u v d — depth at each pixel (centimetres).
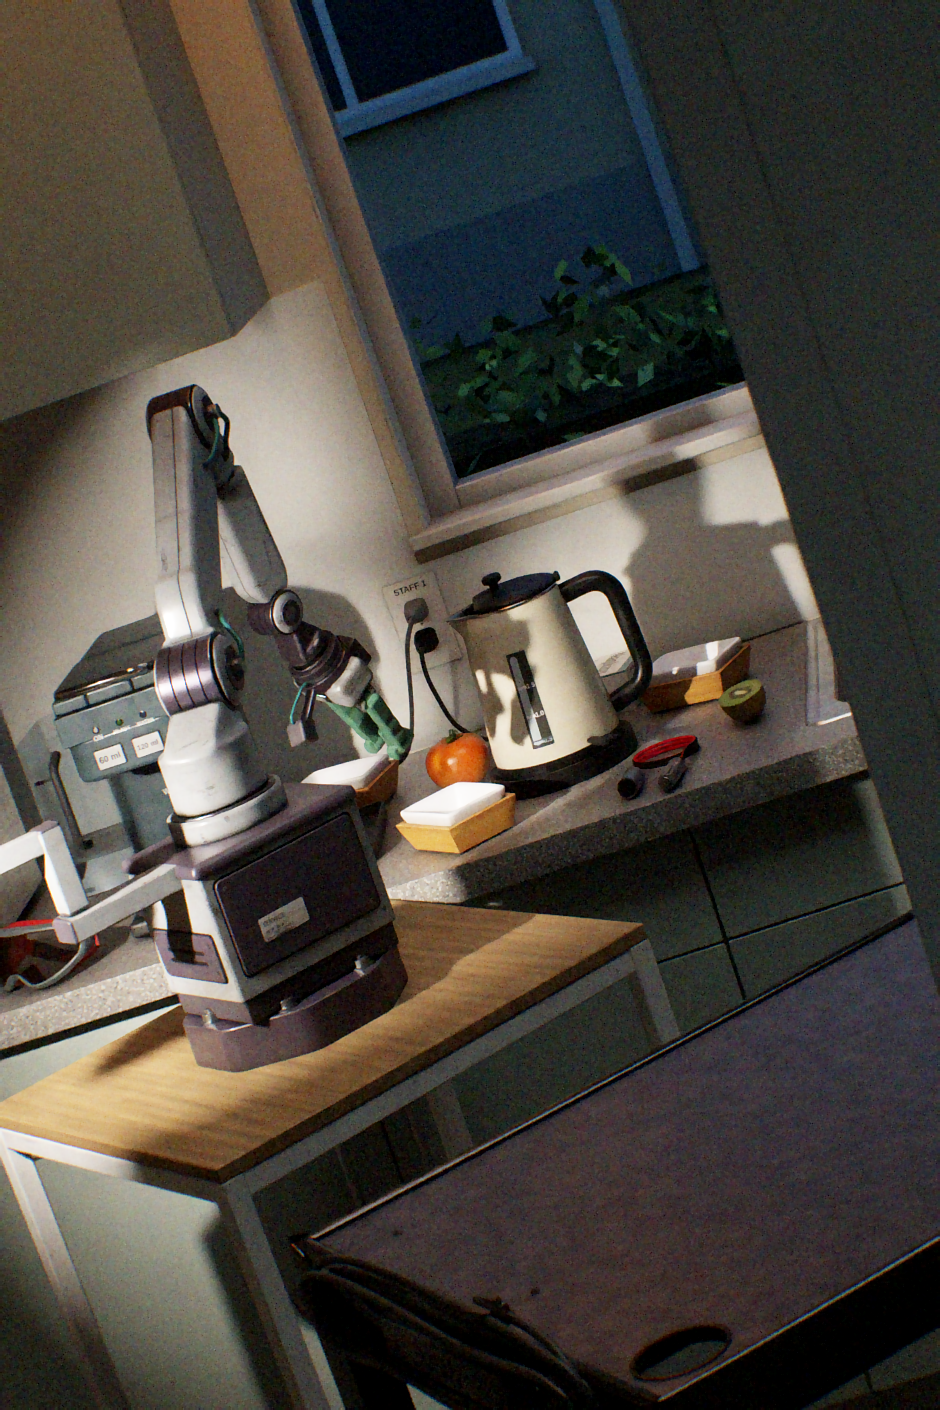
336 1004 364.3
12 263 429.5
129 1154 355.4
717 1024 281.5
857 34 155.4
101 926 357.2
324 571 467.0
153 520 467.3
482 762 440.5
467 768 439.7
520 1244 252.3
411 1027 359.9
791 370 158.4
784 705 426.5
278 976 363.5
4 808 462.9
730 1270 234.6
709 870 412.5
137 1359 433.2
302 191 456.0
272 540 395.8
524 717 426.5
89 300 429.8
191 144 438.7
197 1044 370.8
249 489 393.1
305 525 465.8
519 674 425.7
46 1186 428.8
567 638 427.5
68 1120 370.6
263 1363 431.9
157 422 383.1
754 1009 282.2
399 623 467.3
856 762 404.0
